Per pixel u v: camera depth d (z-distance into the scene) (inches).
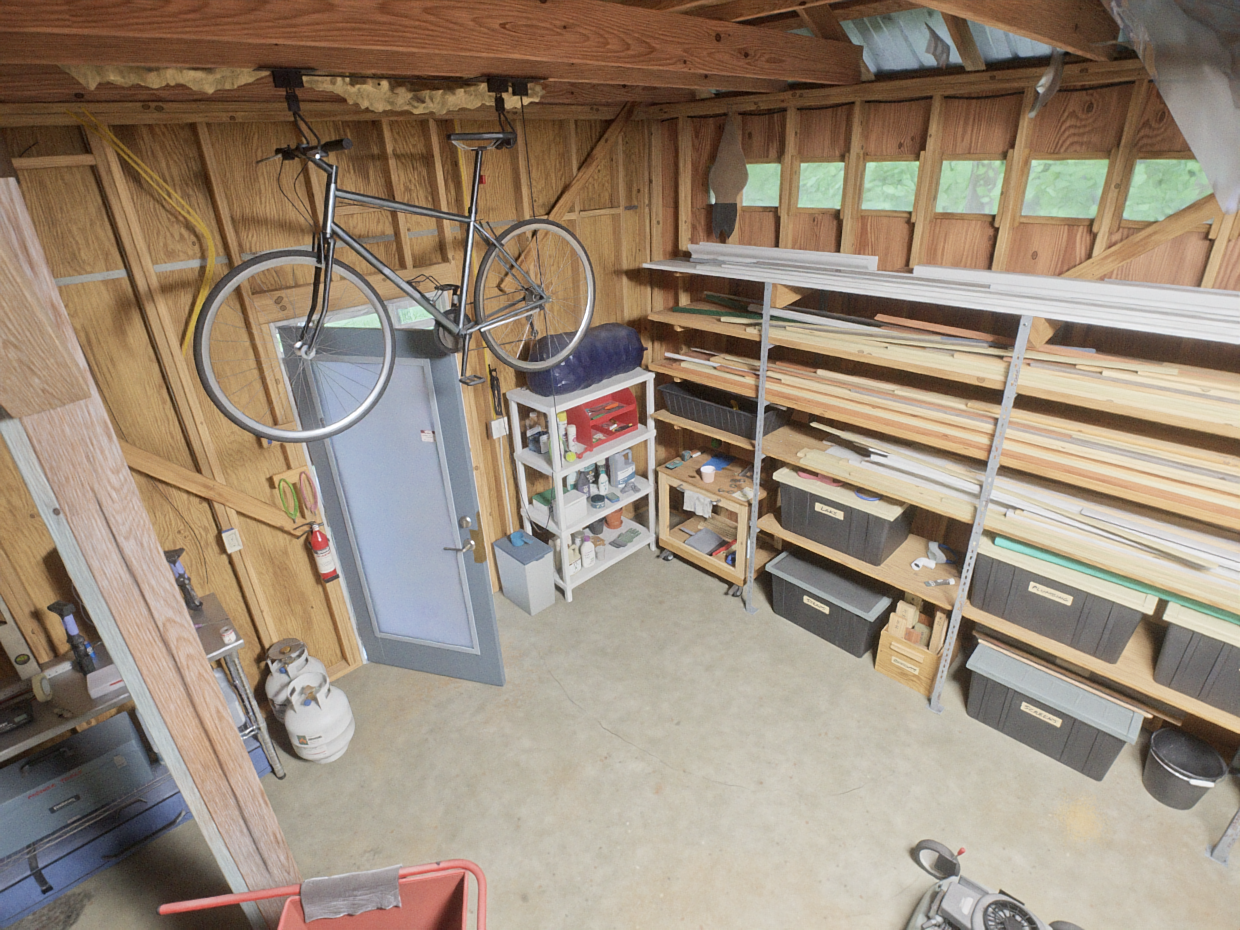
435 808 118.59
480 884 71.19
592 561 177.52
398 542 135.23
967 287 108.49
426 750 130.64
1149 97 99.18
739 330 141.02
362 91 90.97
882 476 129.64
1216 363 103.84
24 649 101.25
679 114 160.57
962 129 119.83
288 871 84.30
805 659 149.64
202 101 101.49
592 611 168.92
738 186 153.24
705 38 96.82
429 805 119.20
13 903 99.04
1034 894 99.64
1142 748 122.70
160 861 110.42
